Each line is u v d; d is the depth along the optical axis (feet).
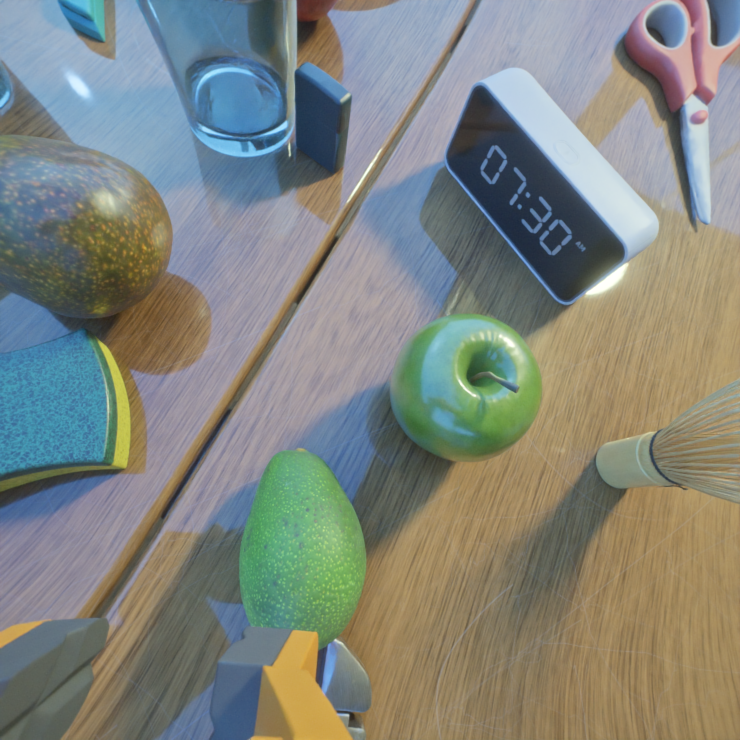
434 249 0.969
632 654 0.774
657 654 0.783
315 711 0.194
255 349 0.823
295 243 0.910
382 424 0.820
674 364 0.991
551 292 0.983
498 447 0.638
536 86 0.865
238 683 0.234
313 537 0.563
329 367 0.836
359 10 1.168
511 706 0.713
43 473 0.661
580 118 1.194
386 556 0.748
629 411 0.929
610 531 0.837
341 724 0.187
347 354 0.852
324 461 0.704
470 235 0.999
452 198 1.024
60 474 0.696
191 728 0.634
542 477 0.846
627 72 1.272
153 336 0.797
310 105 0.862
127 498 0.705
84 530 0.681
